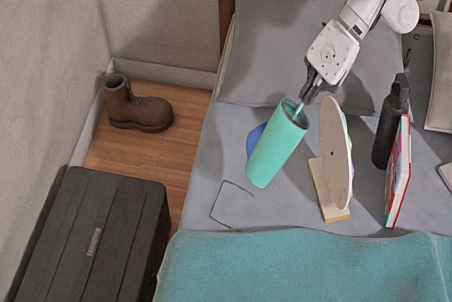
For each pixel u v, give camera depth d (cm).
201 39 230.4
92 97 232.0
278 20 170.2
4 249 174.4
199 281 136.5
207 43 231.2
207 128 166.1
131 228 185.4
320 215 147.9
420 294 128.1
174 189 218.1
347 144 129.7
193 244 139.6
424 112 167.3
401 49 172.8
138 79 252.1
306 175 155.3
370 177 154.4
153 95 246.4
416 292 129.0
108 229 185.9
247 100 164.0
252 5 177.2
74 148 219.3
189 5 220.0
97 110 236.2
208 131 165.2
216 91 175.9
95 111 234.1
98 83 236.9
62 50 199.8
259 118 167.0
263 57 163.3
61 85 202.0
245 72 163.8
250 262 138.2
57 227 186.7
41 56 184.9
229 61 173.7
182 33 230.5
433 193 151.0
